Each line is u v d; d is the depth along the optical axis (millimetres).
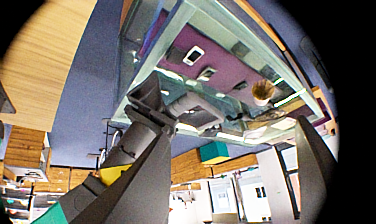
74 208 207
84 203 211
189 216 6909
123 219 62
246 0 998
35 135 2277
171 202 6727
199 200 7122
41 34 254
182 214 6768
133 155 256
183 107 475
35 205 4199
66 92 1780
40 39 263
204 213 6736
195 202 7317
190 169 4189
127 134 262
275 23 1157
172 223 6355
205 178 3882
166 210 88
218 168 6160
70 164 4708
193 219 6953
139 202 70
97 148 3592
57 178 4504
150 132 263
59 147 3350
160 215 83
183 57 338
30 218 4002
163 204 86
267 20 1140
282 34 1254
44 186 4228
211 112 516
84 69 1506
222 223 5909
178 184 4514
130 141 254
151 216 77
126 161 247
